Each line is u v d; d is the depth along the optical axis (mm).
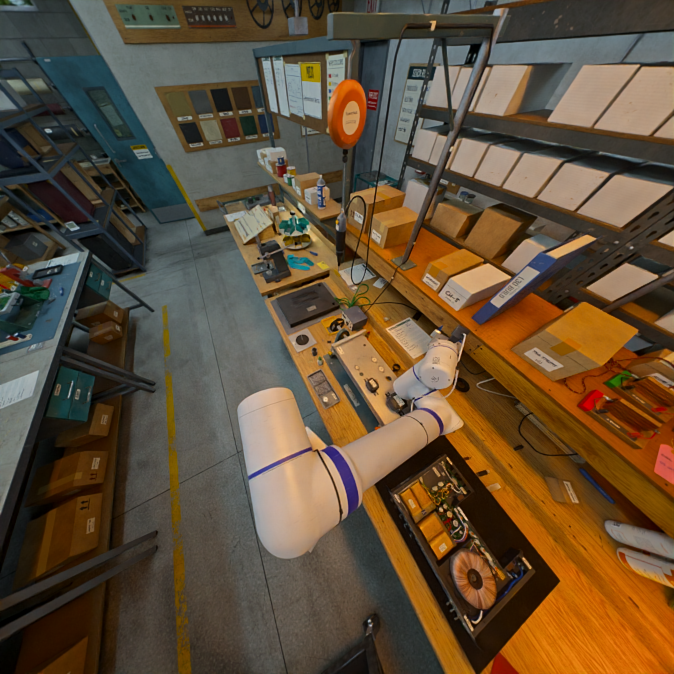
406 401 744
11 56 2980
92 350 2130
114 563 1340
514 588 615
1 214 2908
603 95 559
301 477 299
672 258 561
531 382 623
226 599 1237
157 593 1258
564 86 1487
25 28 2884
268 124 1888
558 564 687
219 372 2147
